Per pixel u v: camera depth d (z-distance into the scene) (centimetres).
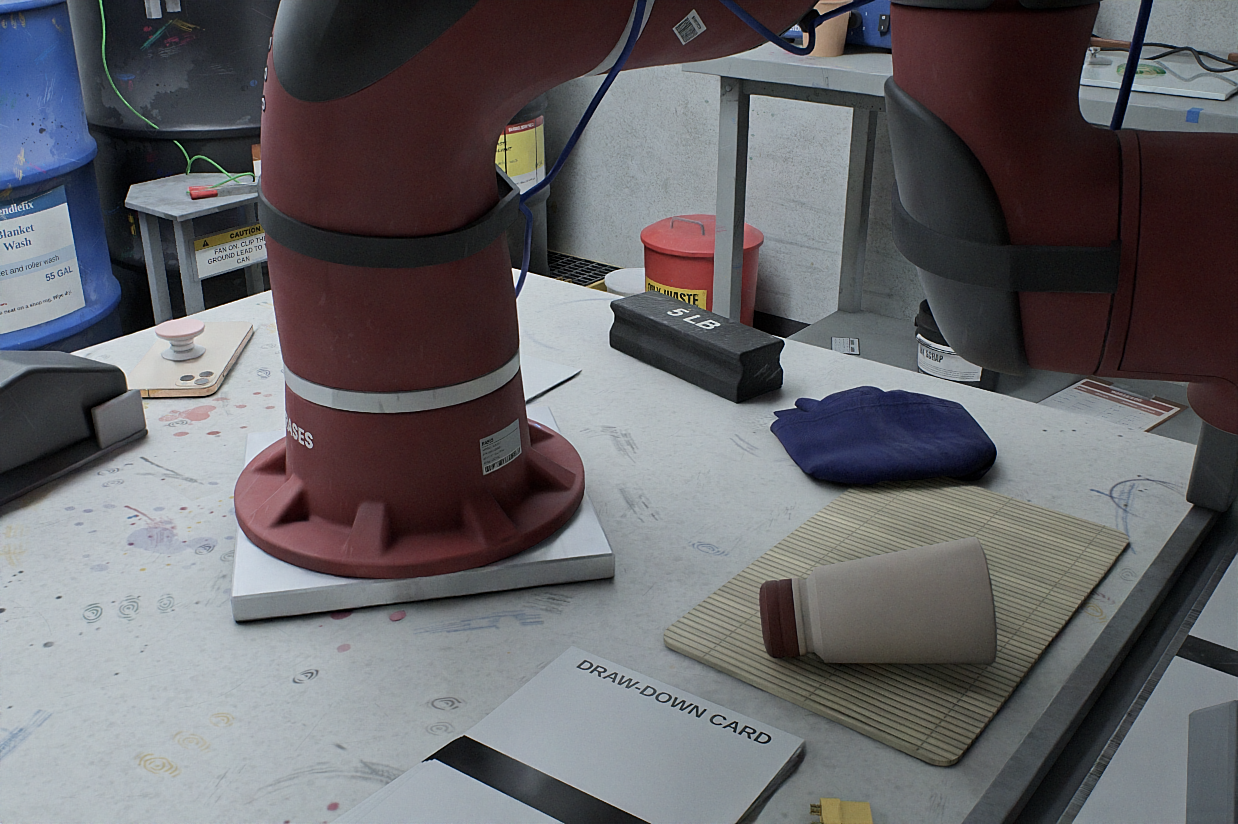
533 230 334.4
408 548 66.7
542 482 72.8
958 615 57.2
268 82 58.0
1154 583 58.9
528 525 69.0
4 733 56.5
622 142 349.3
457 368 65.9
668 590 67.9
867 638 58.4
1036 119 38.1
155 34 239.7
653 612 65.9
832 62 227.8
